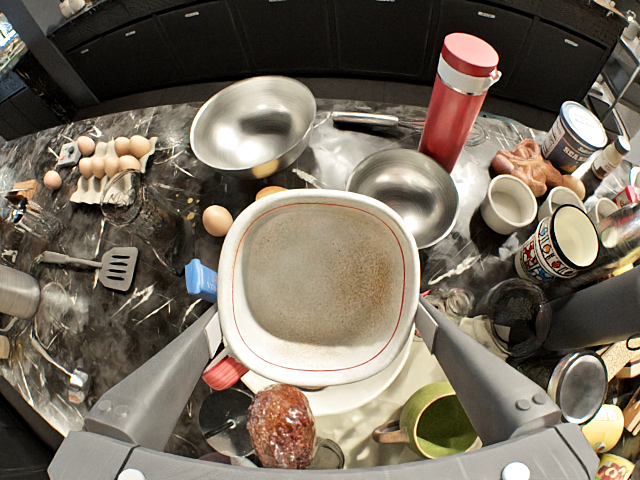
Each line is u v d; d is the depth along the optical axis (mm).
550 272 302
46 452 991
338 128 500
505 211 404
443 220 384
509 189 403
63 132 647
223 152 477
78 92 2054
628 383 268
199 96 1990
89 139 546
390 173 426
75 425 338
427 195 415
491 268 382
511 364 329
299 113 475
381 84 1827
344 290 183
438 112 329
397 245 140
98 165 481
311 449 199
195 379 95
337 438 321
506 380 69
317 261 181
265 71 1889
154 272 434
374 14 1354
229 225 421
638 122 1568
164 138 546
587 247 279
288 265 179
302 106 462
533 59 1296
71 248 475
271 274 177
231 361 129
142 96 2134
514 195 404
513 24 1139
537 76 1396
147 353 385
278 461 185
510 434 53
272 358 139
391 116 465
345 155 476
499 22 1165
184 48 1701
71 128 644
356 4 1311
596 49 993
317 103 529
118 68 1846
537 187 380
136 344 391
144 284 428
